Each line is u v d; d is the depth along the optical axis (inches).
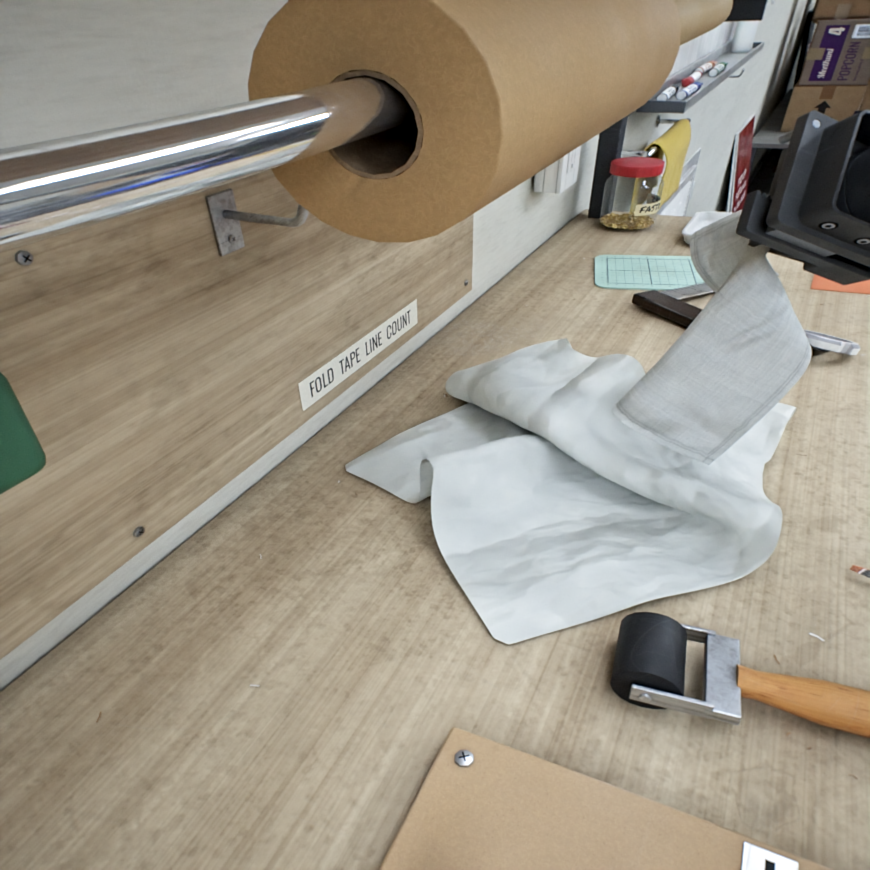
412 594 18.51
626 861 12.60
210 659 16.90
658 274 37.93
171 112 16.31
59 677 16.61
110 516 16.88
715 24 29.94
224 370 18.99
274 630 17.57
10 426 11.81
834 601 18.38
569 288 36.73
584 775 13.82
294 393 22.23
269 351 20.51
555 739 15.12
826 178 14.89
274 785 14.38
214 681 16.39
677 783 14.40
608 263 39.50
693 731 15.31
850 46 131.88
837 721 14.91
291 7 10.52
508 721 15.46
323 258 21.71
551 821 13.12
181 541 20.45
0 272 13.06
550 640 17.24
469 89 10.25
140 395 16.64
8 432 11.81
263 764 14.74
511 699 15.90
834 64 133.96
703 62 68.16
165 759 14.89
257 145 8.38
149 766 14.78
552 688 16.13
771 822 13.84
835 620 17.87
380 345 26.46
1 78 13.03
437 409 26.48
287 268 20.25
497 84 10.16
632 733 15.25
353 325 24.34
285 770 14.62
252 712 15.71
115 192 6.85
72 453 15.43
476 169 10.86
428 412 26.30
